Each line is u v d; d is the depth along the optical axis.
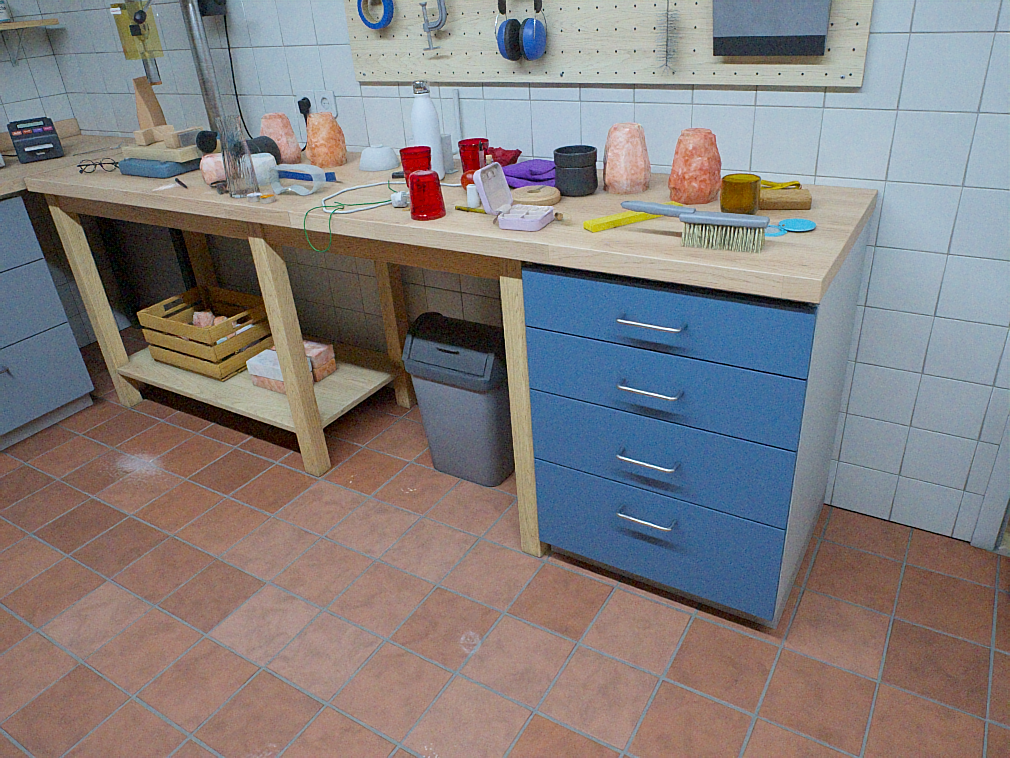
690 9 1.699
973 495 1.876
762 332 1.358
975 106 1.514
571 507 1.820
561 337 1.604
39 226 3.162
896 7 1.509
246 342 2.699
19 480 2.494
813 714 1.532
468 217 1.690
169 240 3.225
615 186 1.771
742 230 1.384
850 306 1.697
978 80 1.492
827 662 1.644
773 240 1.422
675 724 1.535
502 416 2.190
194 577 2.021
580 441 1.709
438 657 1.730
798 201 1.569
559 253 1.488
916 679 1.586
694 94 1.799
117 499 2.361
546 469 1.807
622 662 1.684
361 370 2.657
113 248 3.384
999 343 1.689
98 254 3.407
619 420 1.622
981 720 1.490
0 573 2.085
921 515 1.974
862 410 1.931
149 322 2.717
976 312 1.685
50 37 3.032
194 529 2.204
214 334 2.573
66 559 2.120
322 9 2.259
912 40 1.520
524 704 1.604
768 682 1.610
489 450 2.211
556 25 1.881
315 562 2.043
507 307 1.671
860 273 1.739
